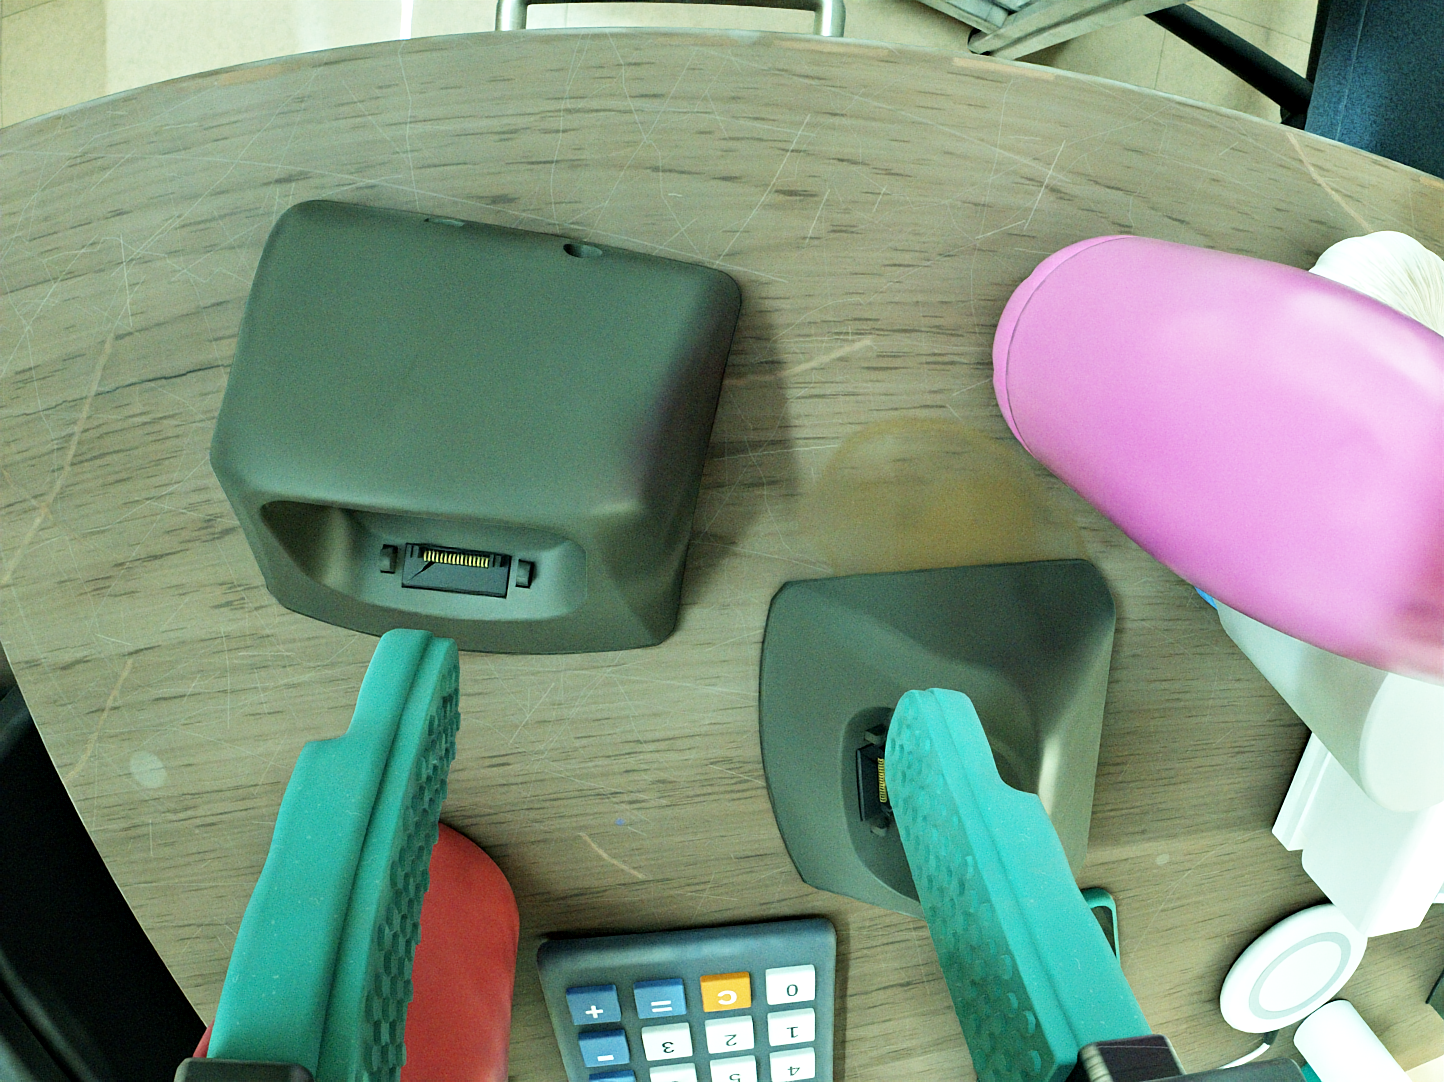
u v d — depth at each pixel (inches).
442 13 17.76
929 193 7.19
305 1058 2.01
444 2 17.55
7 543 3.91
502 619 6.66
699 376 6.22
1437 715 8.21
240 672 6.09
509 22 6.21
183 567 5.27
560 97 5.14
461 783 8.10
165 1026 9.35
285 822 2.52
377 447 4.24
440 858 7.80
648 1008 10.24
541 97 5.05
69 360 3.67
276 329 3.86
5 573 4.00
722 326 6.45
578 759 8.72
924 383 8.33
